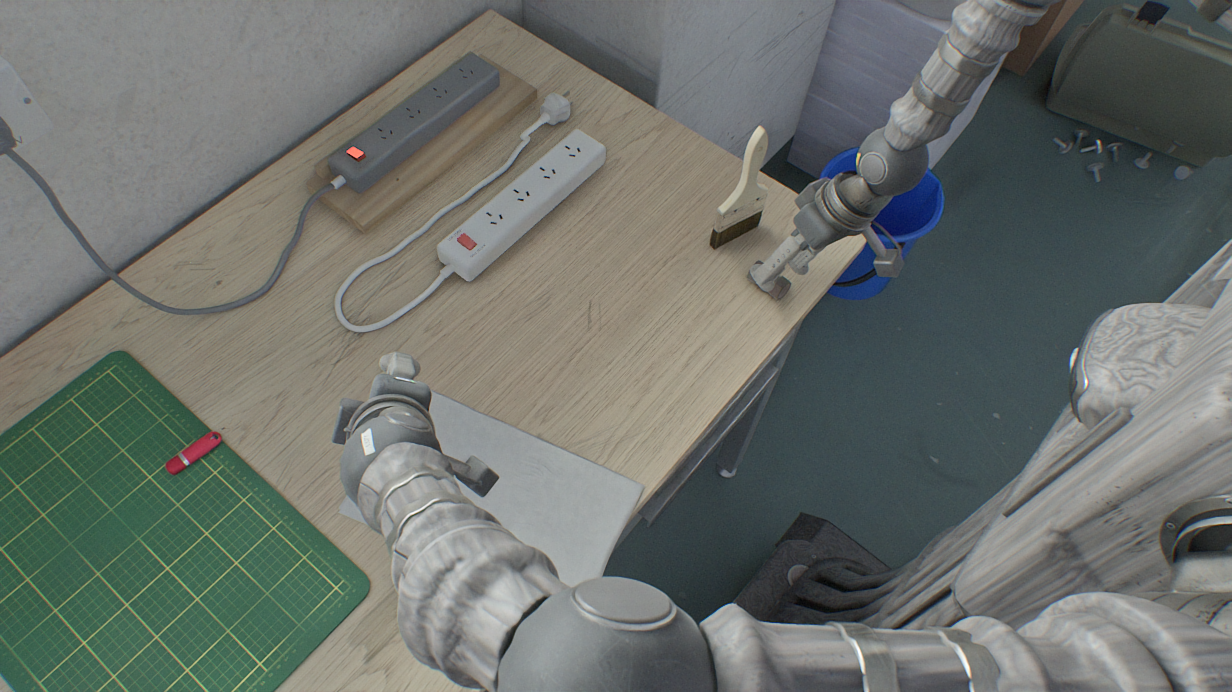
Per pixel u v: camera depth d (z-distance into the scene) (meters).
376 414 0.651
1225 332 0.486
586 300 1.089
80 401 0.995
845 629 0.371
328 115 1.261
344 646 0.869
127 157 1.037
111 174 1.033
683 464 1.043
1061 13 2.307
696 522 1.762
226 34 1.046
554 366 1.039
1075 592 0.580
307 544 0.917
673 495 1.126
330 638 0.873
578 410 1.010
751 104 1.771
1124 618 0.395
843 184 0.917
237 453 0.971
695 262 1.124
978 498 1.805
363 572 0.904
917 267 2.105
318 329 1.057
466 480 0.691
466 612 0.382
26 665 0.848
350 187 1.140
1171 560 0.510
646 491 0.962
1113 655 0.372
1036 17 0.734
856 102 1.990
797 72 1.885
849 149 1.931
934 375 1.952
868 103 1.971
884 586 1.233
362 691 0.848
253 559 0.907
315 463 0.968
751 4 1.478
